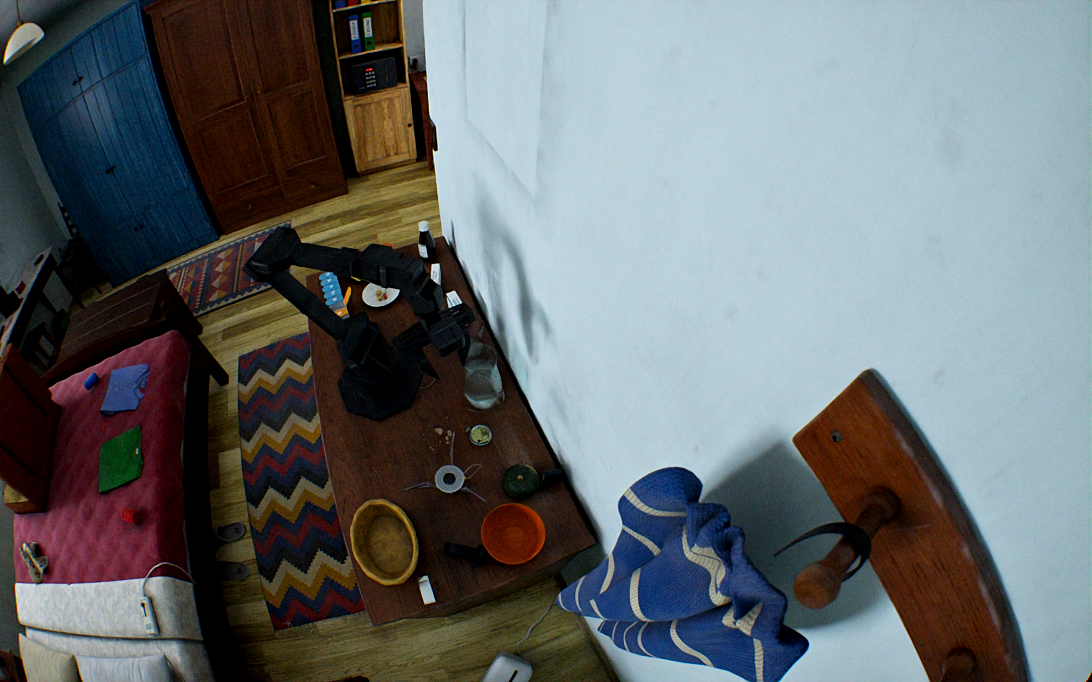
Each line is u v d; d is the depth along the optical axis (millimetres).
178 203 2167
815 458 205
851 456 178
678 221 301
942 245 120
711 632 234
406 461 816
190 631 692
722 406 314
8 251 1066
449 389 941
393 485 778
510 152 579
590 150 381
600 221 411
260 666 948
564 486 806
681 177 281
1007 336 93
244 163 2322
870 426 163
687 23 211
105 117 1358
